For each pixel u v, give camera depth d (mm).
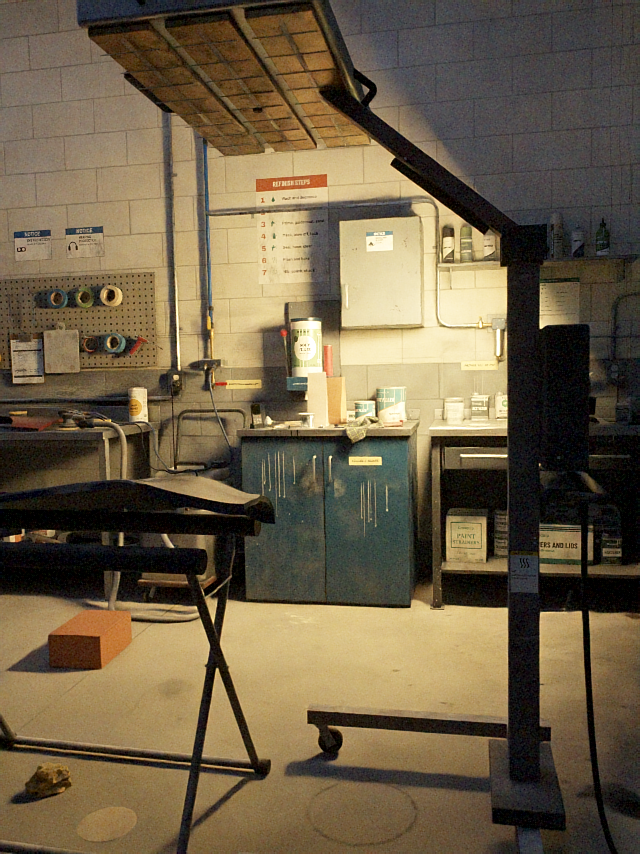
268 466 3722
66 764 2247
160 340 4435
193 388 4418
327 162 4161
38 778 2090
